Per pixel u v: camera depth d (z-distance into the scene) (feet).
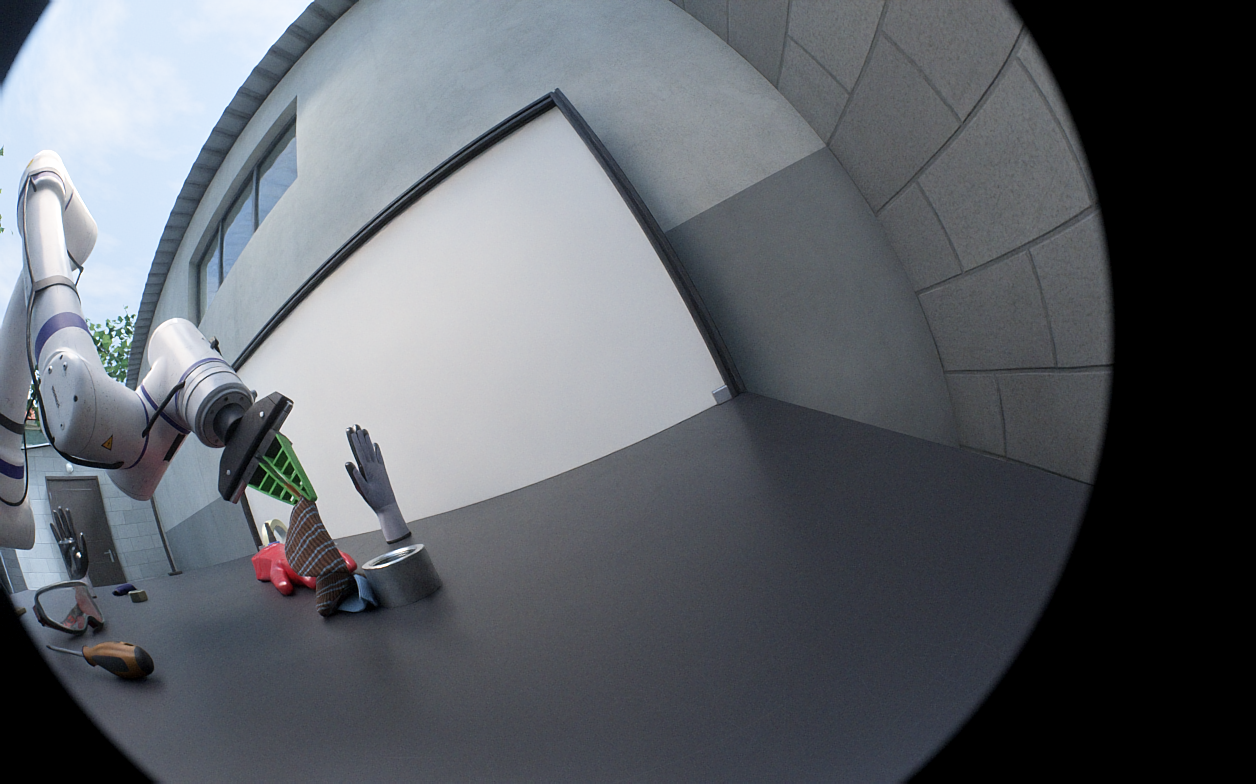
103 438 0.552
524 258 2.626
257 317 4.617
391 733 0.247
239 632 0.640
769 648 0.221
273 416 1.068
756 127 2.201
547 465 2.420
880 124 1.241
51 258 0.486
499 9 3.321
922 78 0.683
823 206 1.987
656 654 0.311
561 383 2.441
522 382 2.544
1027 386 0.532
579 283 2.458
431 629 0.595
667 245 2.165
